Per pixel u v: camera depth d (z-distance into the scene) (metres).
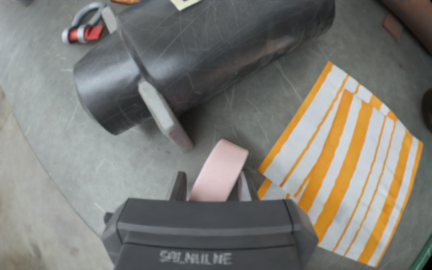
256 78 0.249
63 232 1.023
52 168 0.243
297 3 0.163
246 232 0.099
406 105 0.227
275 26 0.167
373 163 0.212
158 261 0.083
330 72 0.242
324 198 0.209
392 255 0.182
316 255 0.198
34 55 0.294
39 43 0.300
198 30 0.151
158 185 0.230
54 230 1.028
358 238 0.193
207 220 0.106
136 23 0.147
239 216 0.108
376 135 0.219
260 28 0.163
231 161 0.167
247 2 0.154
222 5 0.151
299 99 0.240
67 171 0.240
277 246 0.090
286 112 0.238
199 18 0.150
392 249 0.184
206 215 0.109
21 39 0.313
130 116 0.178
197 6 0.149
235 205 0.117
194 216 0.109
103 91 0.158
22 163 1.144
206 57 0.160
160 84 0.157
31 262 0.972
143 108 0.177
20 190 1.101
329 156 0.219
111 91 0.159
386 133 0.217
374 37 0.255
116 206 0.227
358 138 0.220
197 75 0.166
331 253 0.197
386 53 0.247
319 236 0.201
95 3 0.288
